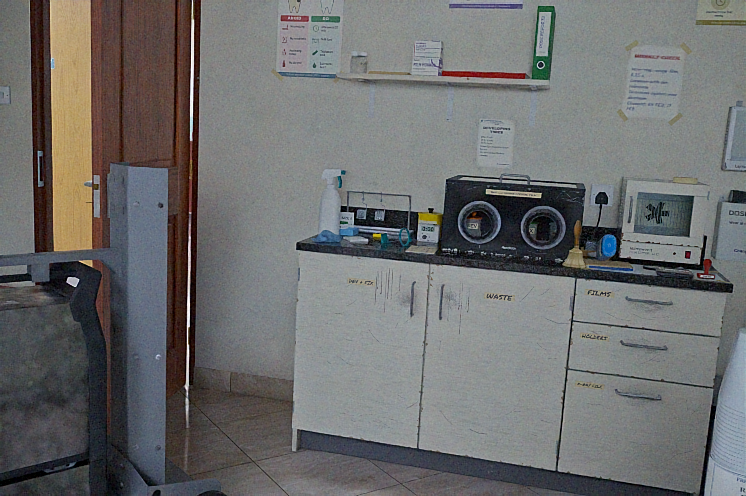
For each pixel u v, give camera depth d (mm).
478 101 3067
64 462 1997
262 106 3314
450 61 3074
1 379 1855
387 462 2894
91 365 1996
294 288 3399
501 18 2997
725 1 2780
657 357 2516
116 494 2277
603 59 2920
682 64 2847
